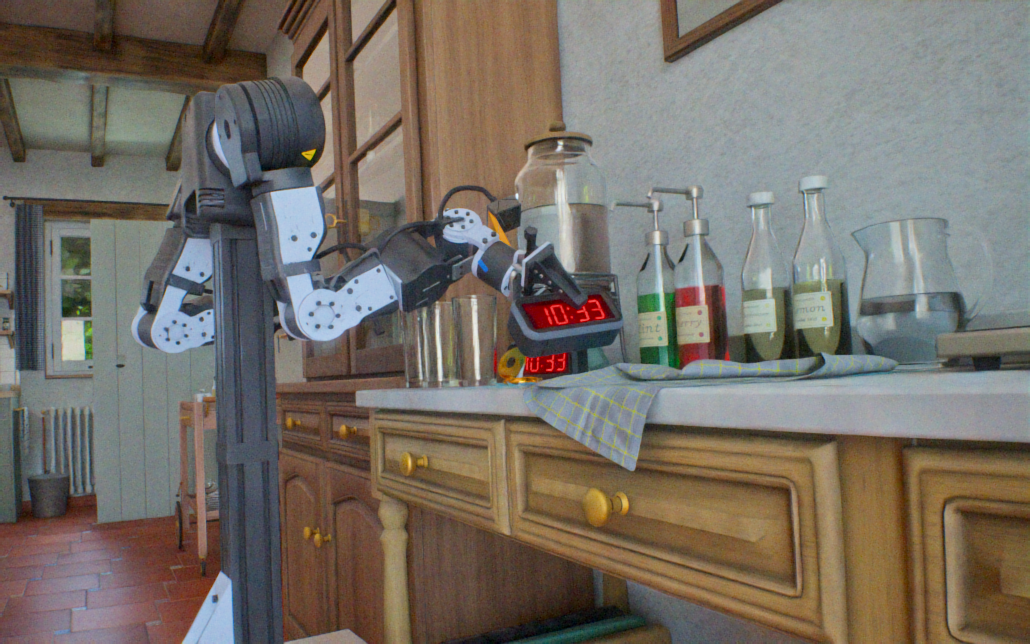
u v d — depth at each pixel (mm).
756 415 509
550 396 724
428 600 1425
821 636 477
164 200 6358
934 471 409
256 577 945
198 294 1094
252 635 938
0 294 5624
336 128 2002
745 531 532
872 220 1028
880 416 428
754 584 523
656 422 601
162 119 5466
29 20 3849
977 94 894
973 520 395
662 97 1401
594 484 695
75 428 5939
